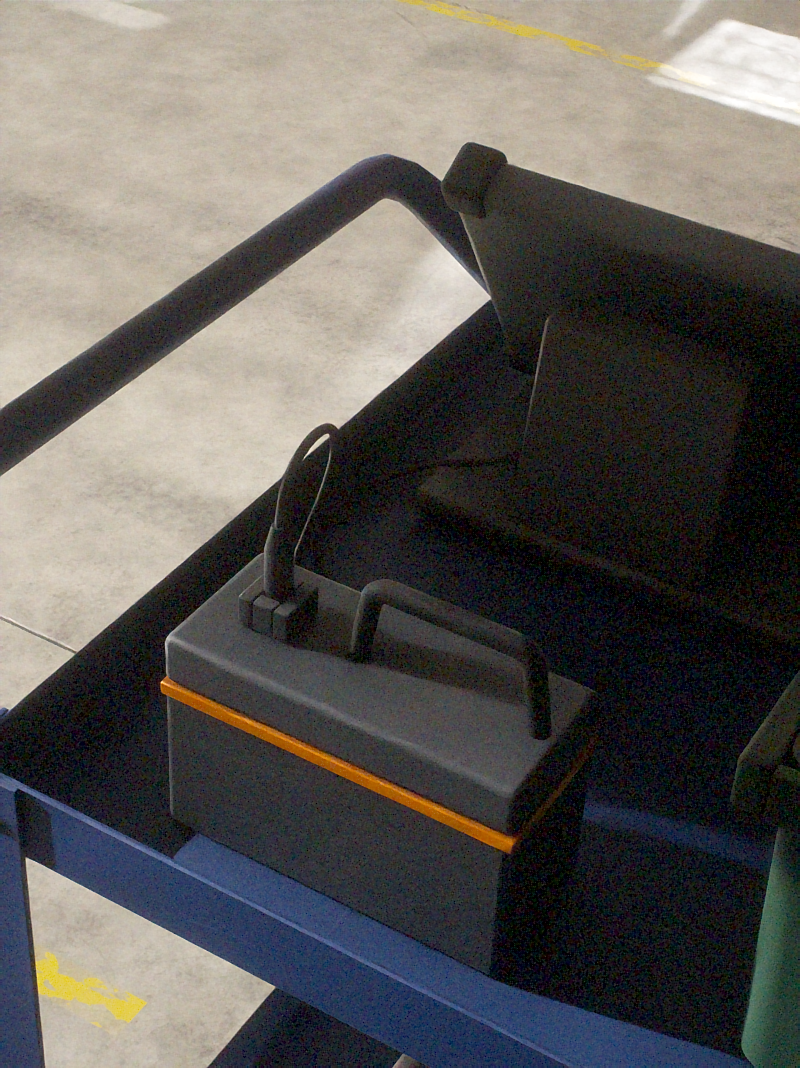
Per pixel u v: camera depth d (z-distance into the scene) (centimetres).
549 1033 71.2
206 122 341.2
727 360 85.9
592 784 81.5
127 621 83.4
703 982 73.4
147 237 308.0
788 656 88.6
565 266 90.1
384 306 294.8
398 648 72.9
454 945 73.0
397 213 318.2
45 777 80.3
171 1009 188.7
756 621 87.8
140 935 195.8
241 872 76.6
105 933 195.8
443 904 72.1
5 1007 83.5
